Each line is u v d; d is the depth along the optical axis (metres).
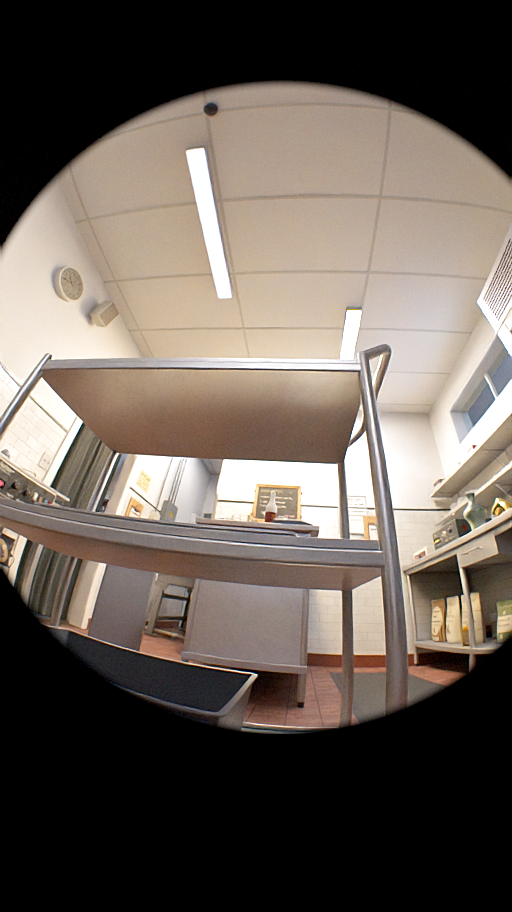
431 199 1.883
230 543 0.351
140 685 0.480
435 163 1.685
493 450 2.232
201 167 1.787
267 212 2.083
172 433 0.758
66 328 2.209
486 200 1.810
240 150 1.750
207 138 1.689
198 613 1.402
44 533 0.395
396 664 0.258
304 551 0.341
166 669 0.510
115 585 1.682
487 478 2.455
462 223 1.984
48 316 2.008
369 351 0.557
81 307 2.363
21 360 1.792
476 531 1.535
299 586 0.586
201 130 1.645
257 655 1.274
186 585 3.281
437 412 3.583
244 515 3.162
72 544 0.442
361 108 1.475
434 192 1.844
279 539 0.353
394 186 1.854
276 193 1.970
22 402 0.540
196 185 1.884
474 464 2.450
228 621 1.376
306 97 1.453
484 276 2.297
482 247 2.103
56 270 2.032
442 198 1.867
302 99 1.467
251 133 1.661
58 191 1.859
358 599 2.585
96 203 2.031
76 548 0.484
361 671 2.049
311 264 2.396
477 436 2.661
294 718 0.949
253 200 2.018
